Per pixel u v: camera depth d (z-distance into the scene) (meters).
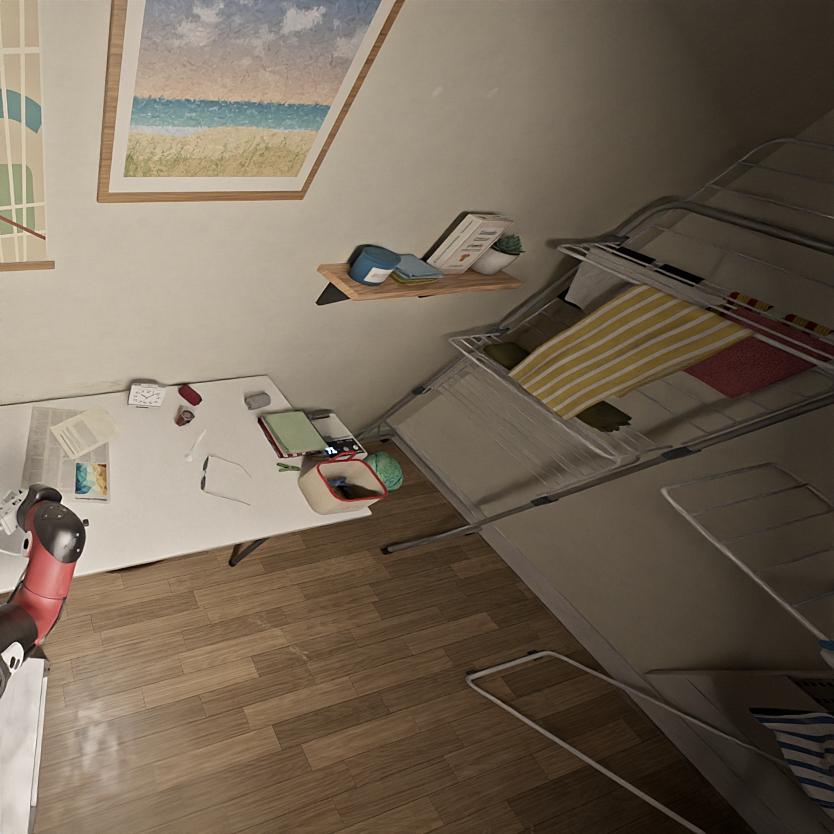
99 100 0.603
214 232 0.847
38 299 0.896
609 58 0.717
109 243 0.815
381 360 1.482
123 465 1.055
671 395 1.215
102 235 0.796
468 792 1.177
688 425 1.190
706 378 0.873
